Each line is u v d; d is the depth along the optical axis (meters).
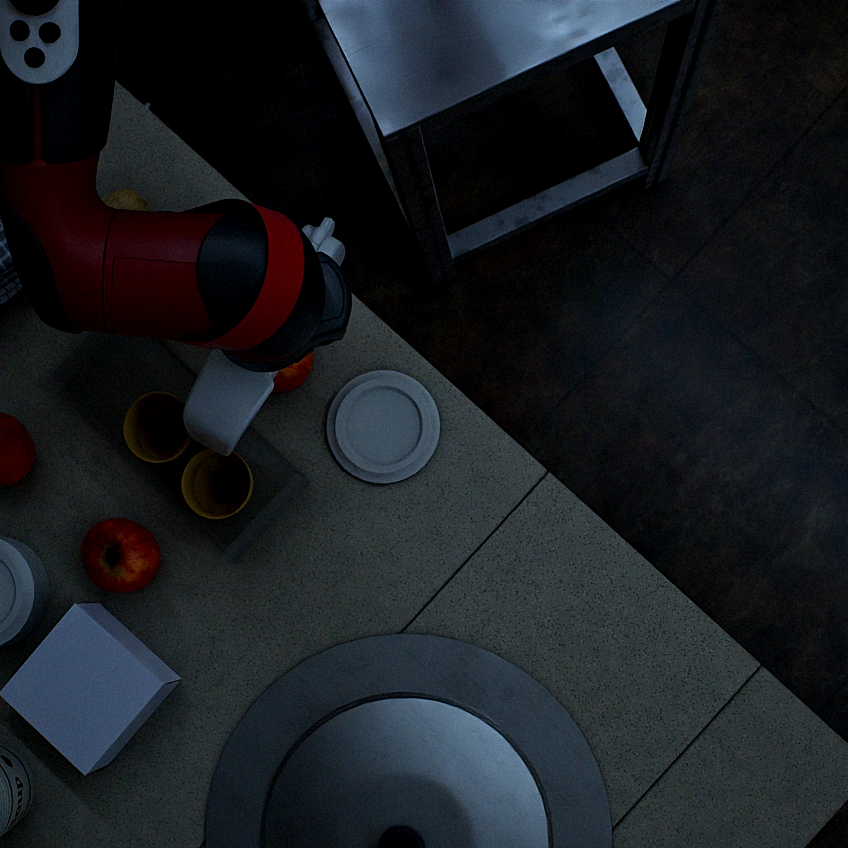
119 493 1.216
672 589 1.173
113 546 1.153
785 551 2.053
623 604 1.175
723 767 1.153
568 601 1.178
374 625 1.187
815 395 2.077
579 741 1.160
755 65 2.144
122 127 1.257
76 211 0.860
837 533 2.050
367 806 1.146
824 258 2.101
